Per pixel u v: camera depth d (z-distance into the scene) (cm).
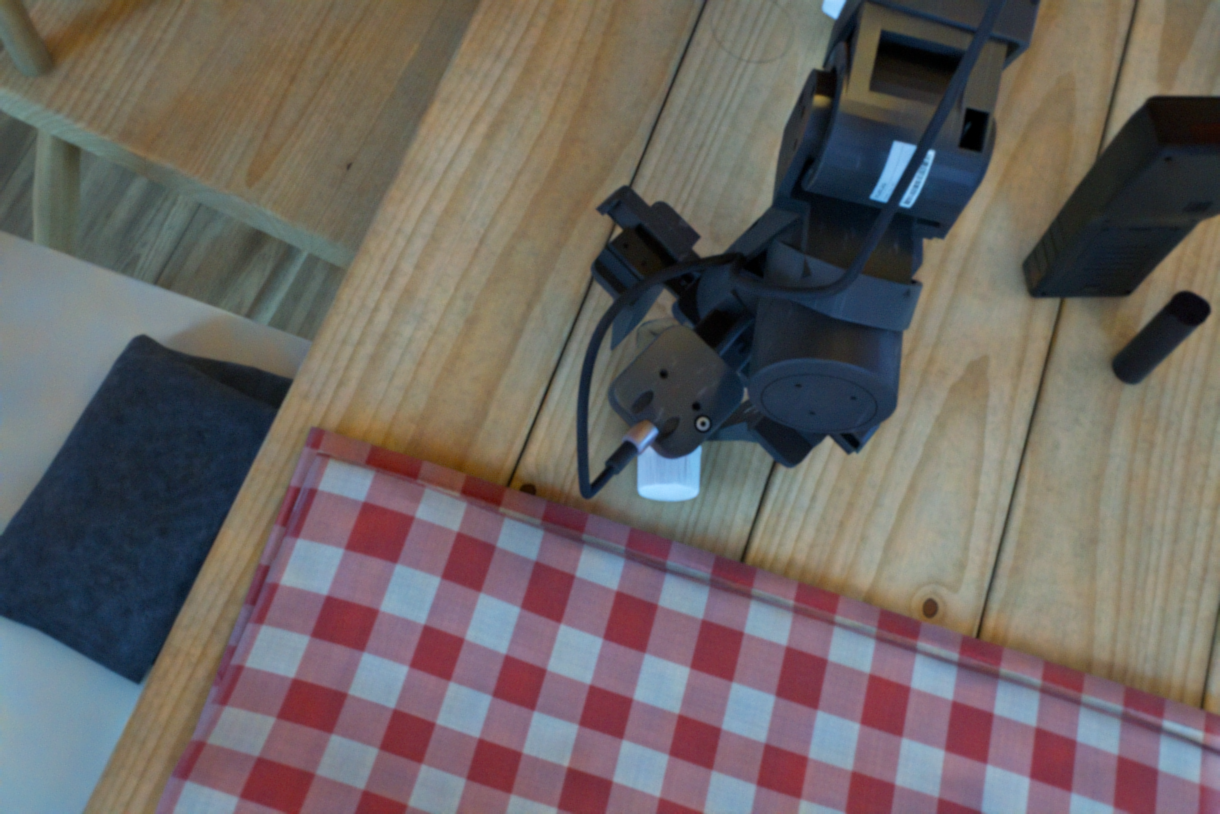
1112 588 90.8
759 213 97.2
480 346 90.6
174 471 112.5
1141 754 86.0
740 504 89.2
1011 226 99.7
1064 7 107.5
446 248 92.8
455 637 81.4
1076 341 97.0
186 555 110.0
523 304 92.1
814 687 84.4
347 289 90.7
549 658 82.1
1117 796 84.7
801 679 84.5
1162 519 93.1
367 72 132.2
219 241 175.2
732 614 85.5
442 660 80.9
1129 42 107.3
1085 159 102.7
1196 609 91.1
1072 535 91.7
